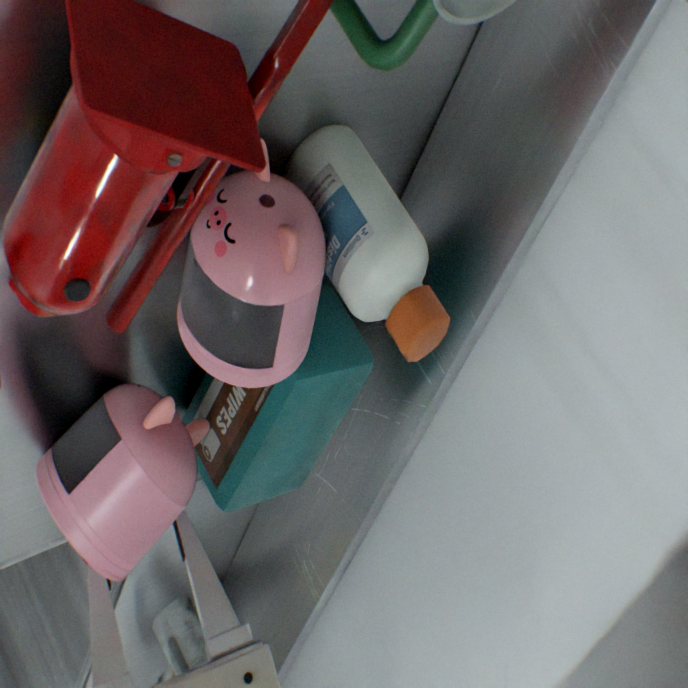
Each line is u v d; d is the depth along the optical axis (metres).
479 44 0.741
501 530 0.835
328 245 0.680
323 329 0.784
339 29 0.647
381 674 0.978
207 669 0.717
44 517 0.808
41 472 0.718
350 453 0.921
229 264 0.627
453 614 0.892
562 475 0.780
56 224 0.525
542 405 0.782
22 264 0.544
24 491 0.768
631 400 0.724
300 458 0.822
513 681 0.853
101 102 0.470
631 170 0.694
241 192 0.642
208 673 0.715
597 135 0.708
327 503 0.957
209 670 0.716
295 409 0.760
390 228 0.668
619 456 0.739
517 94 0.724
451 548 0.880
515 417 0.804
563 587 0.797
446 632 0.902
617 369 0.728
